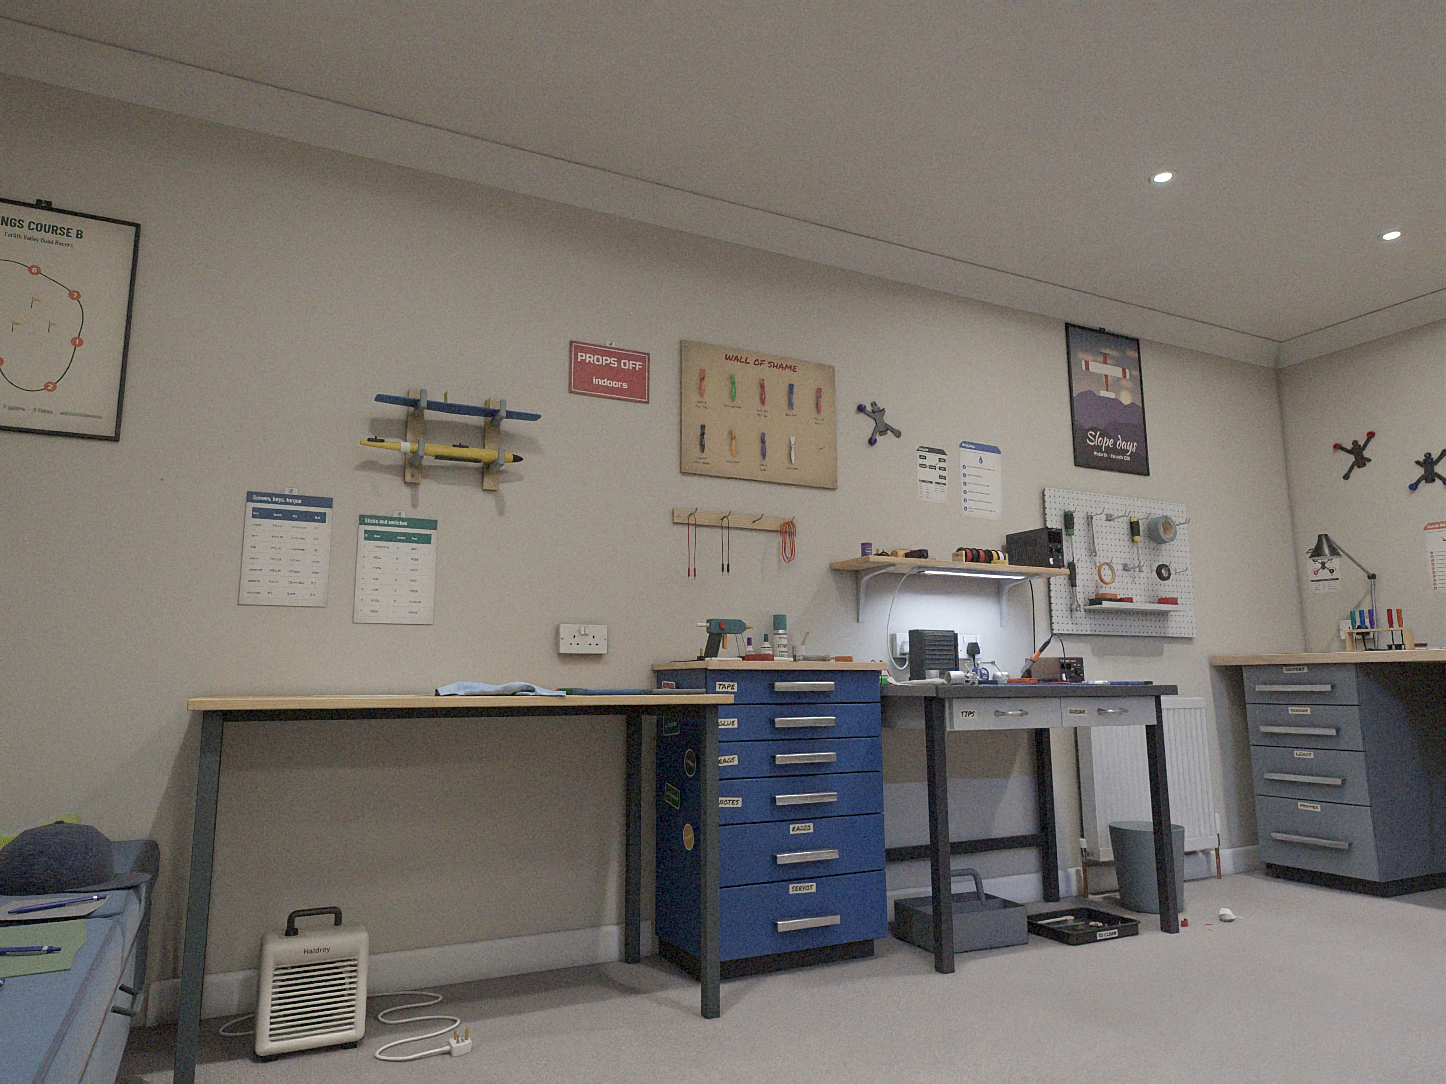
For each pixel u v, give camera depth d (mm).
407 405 2632
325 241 2650
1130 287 3880
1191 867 3821
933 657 3188
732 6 2266
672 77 2530
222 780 2346
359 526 2576
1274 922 3116
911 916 2873
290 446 2530
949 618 3462
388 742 2532
